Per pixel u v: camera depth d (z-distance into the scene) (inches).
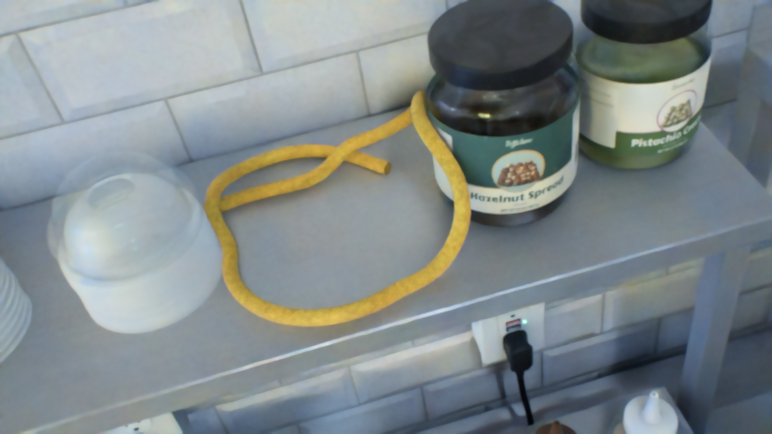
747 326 40.05
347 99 25.22
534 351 37.07
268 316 19.57
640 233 20.28
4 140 23.39
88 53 22.16
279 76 24.16
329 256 21.22
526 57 17.77
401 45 24.51
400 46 24.51
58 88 22.66
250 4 22.43
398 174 23.34
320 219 22.36
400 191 22.77
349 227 21.95
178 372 19.06
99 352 19.88
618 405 32.20
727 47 27.74
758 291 38.32
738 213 20.33
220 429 34.99
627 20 19.01
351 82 24.87
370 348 19.57
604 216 20.90
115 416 18.83
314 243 21.67
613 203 21.20
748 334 40.52
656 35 18.94
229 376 18.92
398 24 23.92
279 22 22.93
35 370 19.75
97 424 18.86
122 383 19.06
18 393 19.29
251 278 21.02
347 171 23.78
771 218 20.10
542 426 29.17
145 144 24.50
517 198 19.95
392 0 23.35
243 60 23.44
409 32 24.28
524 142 18.74
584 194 21.61
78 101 23.03
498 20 19.11
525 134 18.58
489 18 19.24
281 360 19.02
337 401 35.69
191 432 34.48
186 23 22.28
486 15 19.36
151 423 30.73
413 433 38.98
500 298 19.55
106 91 23.03
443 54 18.35
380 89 25.28
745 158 23.39
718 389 38.05
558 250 20.23
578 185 21.91
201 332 19.88
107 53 22.29
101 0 21.31
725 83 28.82
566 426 29.04
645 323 37.81
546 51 17.83
